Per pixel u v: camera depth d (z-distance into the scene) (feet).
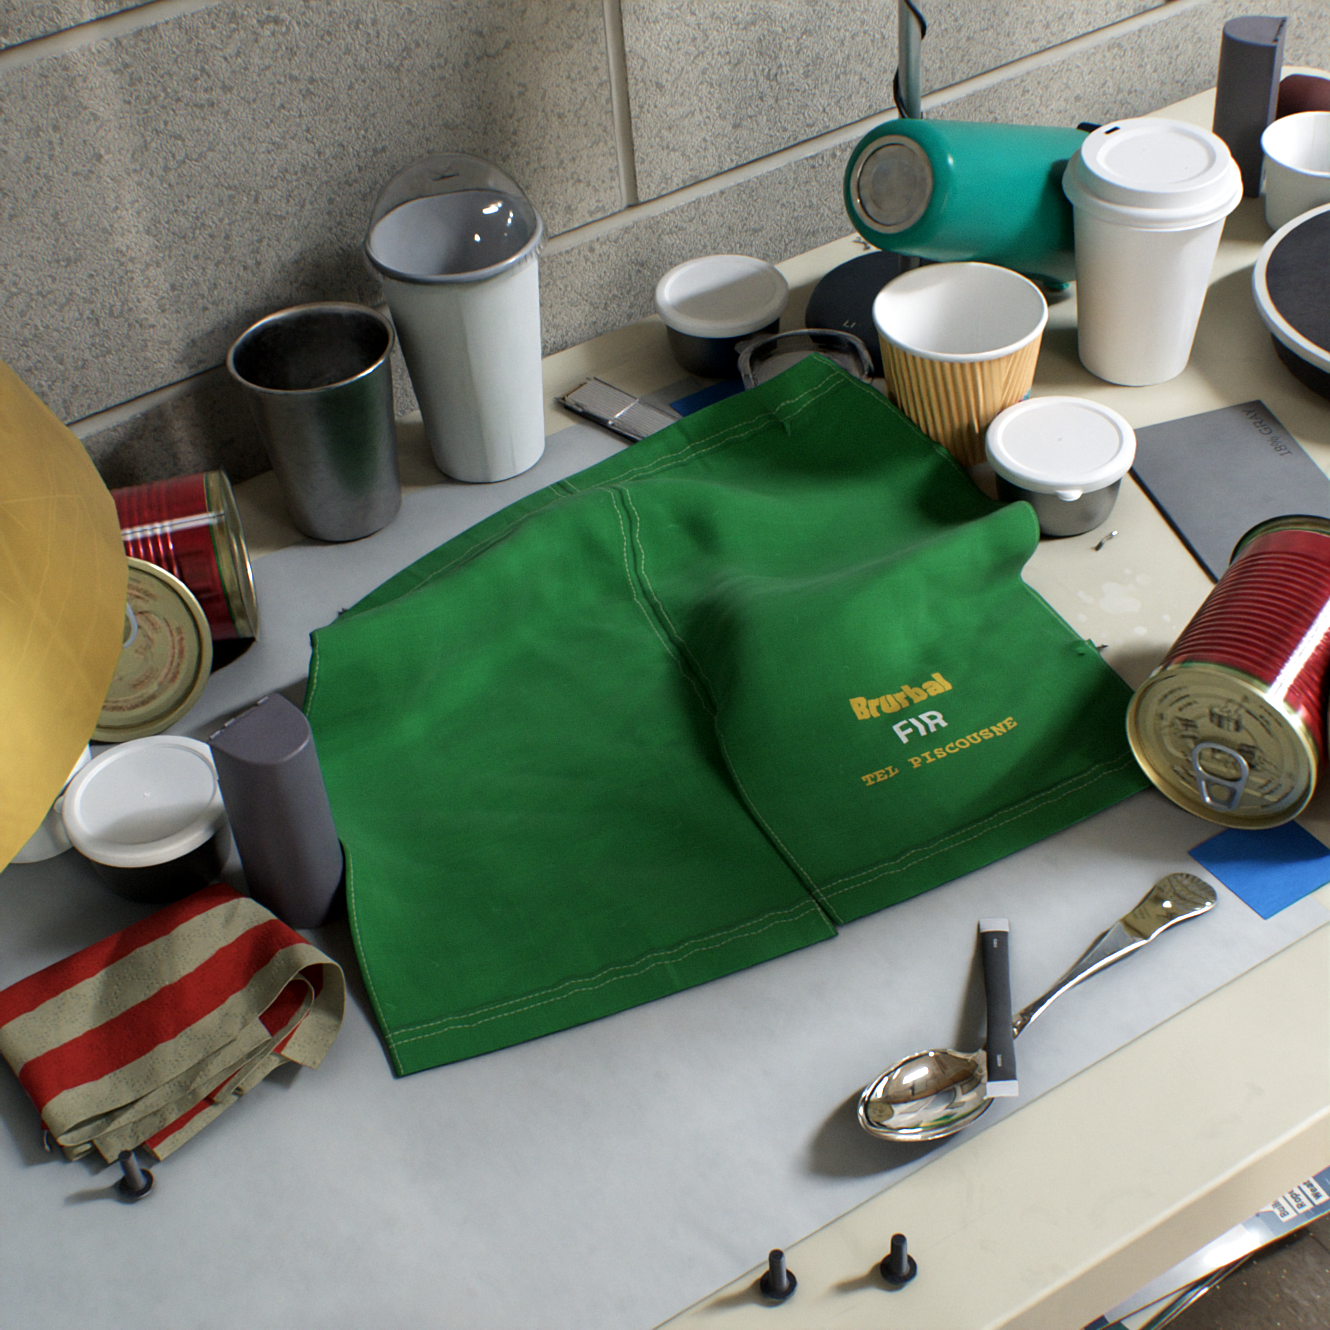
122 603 0.642
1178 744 3.166
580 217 4.119
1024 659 3.468
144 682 3.462
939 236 3.685
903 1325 2.639
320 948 3.131
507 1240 2.757
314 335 3.778
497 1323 2.671
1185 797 3.220
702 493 3.708
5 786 0.571
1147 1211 2.733
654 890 3.161
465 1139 2.873
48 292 3.606
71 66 3.413
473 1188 2.817
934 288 3.868
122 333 3.724
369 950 3.083
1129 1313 5.193
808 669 3.376
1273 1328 5.319
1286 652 3.057
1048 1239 2.713
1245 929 3.049
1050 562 3.655
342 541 3.809
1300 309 3.906
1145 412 3.942
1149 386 3.999
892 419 3.800
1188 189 3.698
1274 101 4.379
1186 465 3.807
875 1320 2.646
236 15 3.517
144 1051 2.953
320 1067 2.975
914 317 3.883
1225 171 3.737
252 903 3.080
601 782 3.328
